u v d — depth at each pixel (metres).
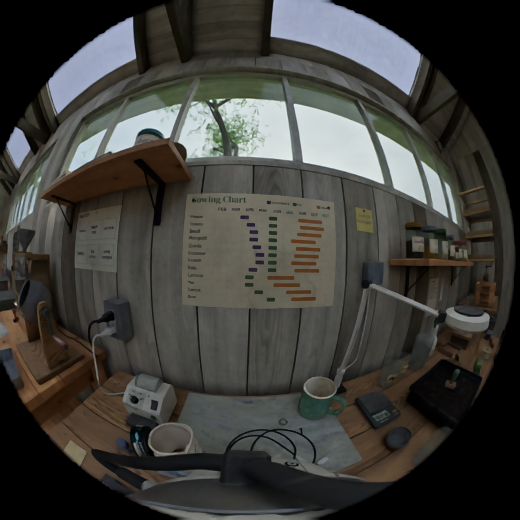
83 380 0.233
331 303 0.407
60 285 0.379
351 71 0.411
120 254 0.393
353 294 0.411
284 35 0.280
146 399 0.230
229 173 0.405
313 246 0.408
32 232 0.288
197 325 0.400
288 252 0.405
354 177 0.415
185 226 0.399
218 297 0.399
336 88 0.462
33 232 0.298
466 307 0.101
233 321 0.401
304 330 0.405
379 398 0.237
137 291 0.394
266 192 0.407
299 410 0.292
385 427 0.136
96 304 0.387
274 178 0.408
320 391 0.330
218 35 0.280
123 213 0.395
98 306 0.387
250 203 0.404
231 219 0.402
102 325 0.386
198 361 0.396
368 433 0.147
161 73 0.403
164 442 0.122
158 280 0.396
